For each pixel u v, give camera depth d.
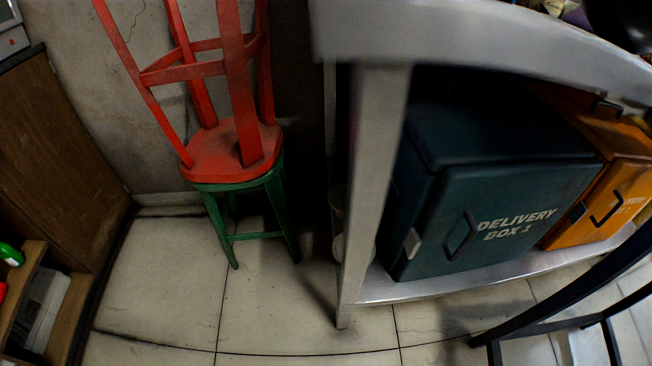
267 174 0.606
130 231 1.061
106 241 0.883
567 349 0.542
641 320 0.479
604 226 0.457
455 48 0.118
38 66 0.510
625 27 0.116
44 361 0.505
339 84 0.751
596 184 0.371
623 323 0.513
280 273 0.901
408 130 0.382
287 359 0.684
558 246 0.524
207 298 0.834
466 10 0.101
